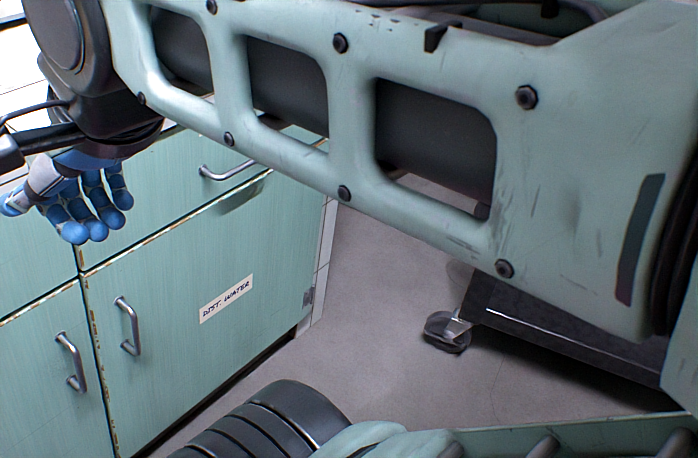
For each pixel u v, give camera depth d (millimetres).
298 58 223
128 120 363
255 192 1143
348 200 216
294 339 1643
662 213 140
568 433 292
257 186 1139
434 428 1507
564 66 149
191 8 234
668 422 252
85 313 957
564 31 209
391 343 1674
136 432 1228
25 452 1005
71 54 302
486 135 180
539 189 163
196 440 463
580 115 147
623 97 141
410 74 176
